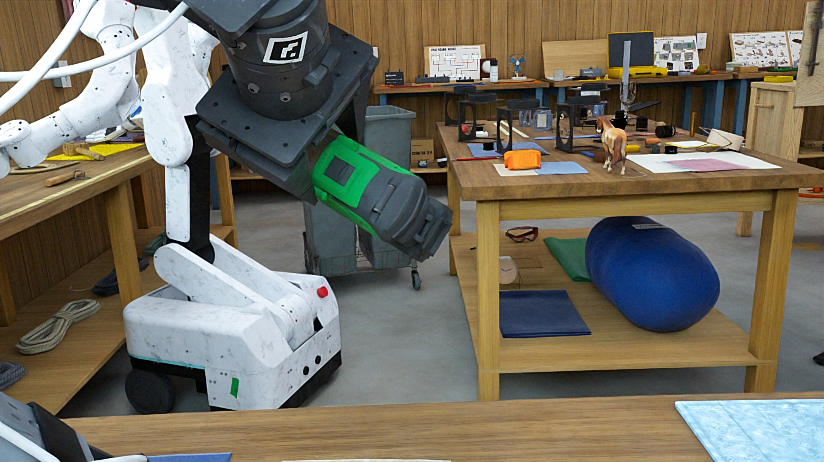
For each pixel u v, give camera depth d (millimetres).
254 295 2106
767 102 3612
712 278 2099
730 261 3495
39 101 2926
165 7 389
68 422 703
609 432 647
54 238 2999
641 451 616
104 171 2219
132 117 2500
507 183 1803
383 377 2399
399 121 3032
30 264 2809
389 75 5114
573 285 2627
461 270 2848
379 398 2258
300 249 3978
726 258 3544
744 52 5288
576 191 1787
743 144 5142
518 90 5379
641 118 2680
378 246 3184
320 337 2243
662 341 2120
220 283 2117
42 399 1910
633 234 2280
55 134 1652
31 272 2814
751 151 2142
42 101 2949
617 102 5499
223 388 2009
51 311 2566
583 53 5301
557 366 1985
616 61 5088
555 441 635
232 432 670
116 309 2559
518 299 2488
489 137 2699
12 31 2756
